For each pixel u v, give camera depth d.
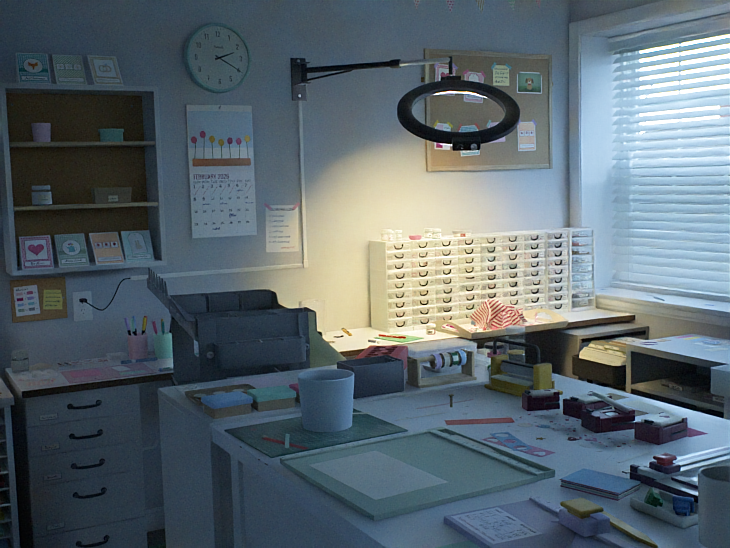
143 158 3.627
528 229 4.569
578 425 1.834
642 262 4.552
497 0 4.372
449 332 3.929
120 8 3.545
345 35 4.008
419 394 2.132
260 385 2.270
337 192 4.050
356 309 4.142
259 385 2.270
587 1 4.474
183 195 3.722
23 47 3.391
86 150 3.521
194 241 3.759
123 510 3.263
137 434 3.265
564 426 1.830
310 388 1.815
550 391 1.966
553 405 1.963
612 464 1.583
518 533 1.261
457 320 4.130
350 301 4.124
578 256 4.454
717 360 3.343
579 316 4.330
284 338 2.657
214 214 3.781
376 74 4.096
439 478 1.502
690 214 4.294
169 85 3.659
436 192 4.295
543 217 4.607
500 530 1.274
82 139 3.511
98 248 3.437
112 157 3.570
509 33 4.420
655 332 4.237
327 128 4.003
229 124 3.784
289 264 3.968
